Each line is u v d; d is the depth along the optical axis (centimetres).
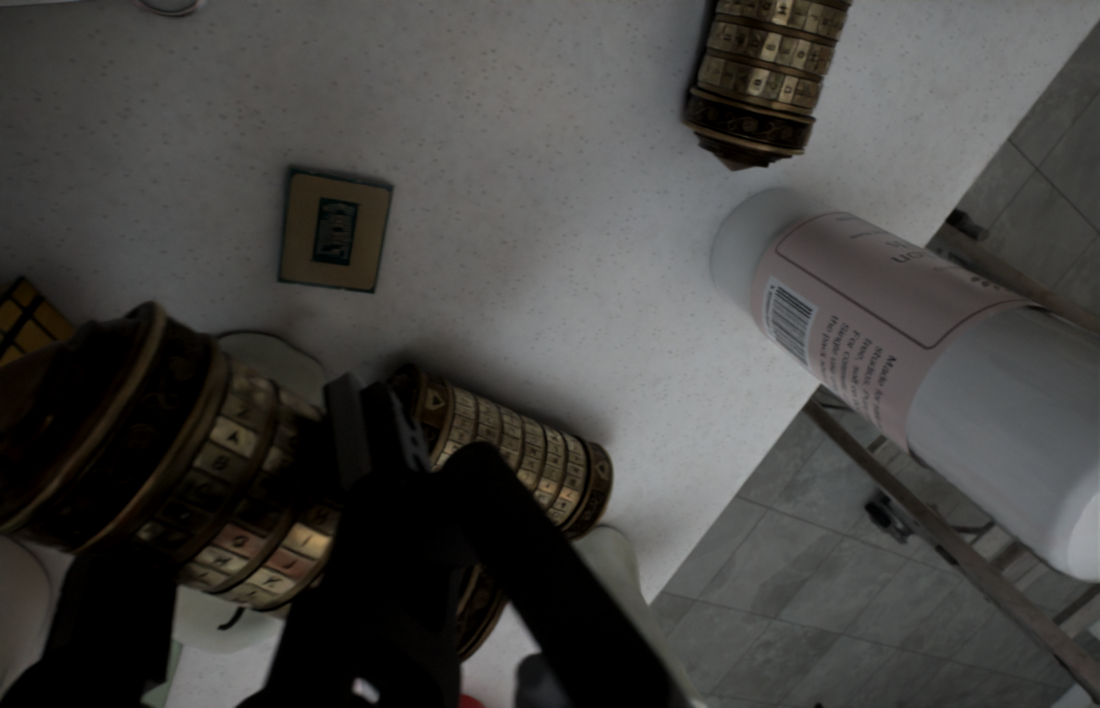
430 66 25.6
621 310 33.3
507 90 26.9
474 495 11.6
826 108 31.5
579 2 26.1
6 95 22.2
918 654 225.2
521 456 30.4
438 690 11.9
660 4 27.1
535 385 33.9
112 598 14.3
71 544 13.0
